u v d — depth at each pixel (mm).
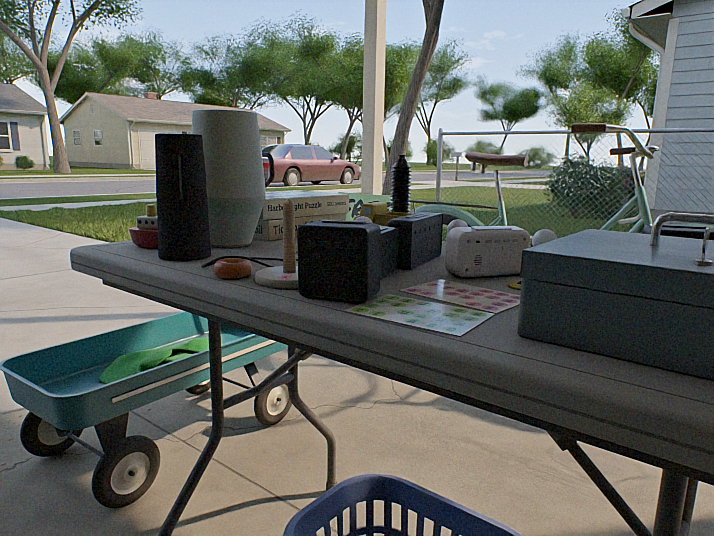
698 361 448
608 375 453
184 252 897
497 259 815
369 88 3020
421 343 526
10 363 1478
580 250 530
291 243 753
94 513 1374
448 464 1625
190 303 764
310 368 2342
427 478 1552
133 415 1891
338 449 1697
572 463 1644
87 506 1400
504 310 642
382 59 3007
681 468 426
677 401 406
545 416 451
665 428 393
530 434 1813
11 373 1379
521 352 504
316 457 1649
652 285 461
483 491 1496
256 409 1760
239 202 999
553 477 1569
